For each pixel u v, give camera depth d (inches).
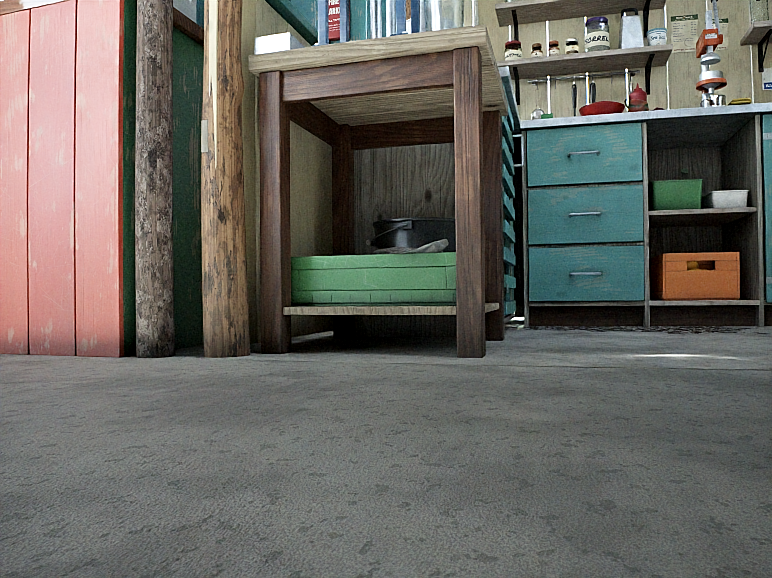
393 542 14.15
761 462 20.04
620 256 98.96
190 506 16.66
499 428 26.10
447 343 70.27
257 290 64.67
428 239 67.20
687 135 107.06
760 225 93.79
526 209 103.93
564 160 101.39
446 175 80.31
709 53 104.24
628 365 47.04
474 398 33.68
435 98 68.93
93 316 58.68
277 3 68.10
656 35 113.73
